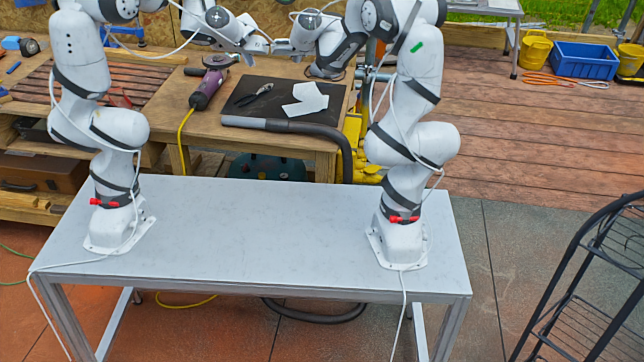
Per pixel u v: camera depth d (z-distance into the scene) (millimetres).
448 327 1435
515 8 3568
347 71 2091
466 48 4207
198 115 1785
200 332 2007
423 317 2102
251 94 1894
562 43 3967
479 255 2388
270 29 2079
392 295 1353
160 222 1497
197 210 1543
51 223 2196
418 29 1121
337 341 1997
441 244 1469
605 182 2859
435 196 1636
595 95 3651
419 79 1146
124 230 1389
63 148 1908
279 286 1343
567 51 4003
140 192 1453
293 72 2066
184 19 1486
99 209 1389
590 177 2891
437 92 1181
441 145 1243
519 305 2167
